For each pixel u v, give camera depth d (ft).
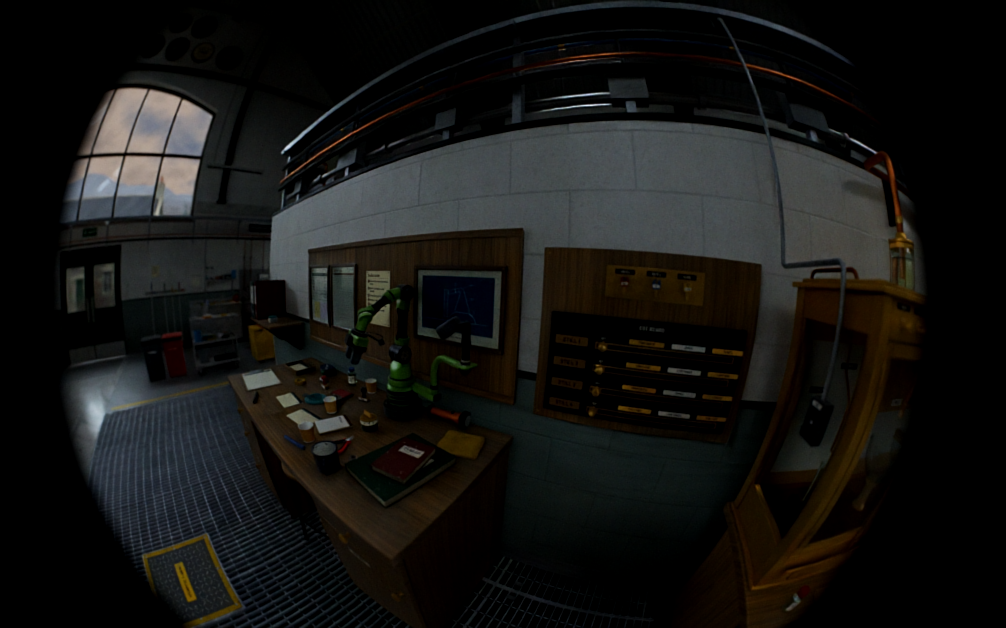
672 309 2.357
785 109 1.394
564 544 3.186
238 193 14.089
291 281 6.188
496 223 3.260
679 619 1.292
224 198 12.790
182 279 11.045
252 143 13.863
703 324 2.206
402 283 3.977
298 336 6.049
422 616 1.747
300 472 2.108
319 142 5.403
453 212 3.535
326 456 2.165
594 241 2.745
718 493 2.128
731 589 0.907
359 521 1.709
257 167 14.957
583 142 2.645
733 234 2.007
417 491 2.220
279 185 17.206
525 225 3.091
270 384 3.906
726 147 1.869
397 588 1.680
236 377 3.863
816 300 1.141
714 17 1.356
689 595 1.500
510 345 3.242
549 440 3.191
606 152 2.545
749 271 1.906
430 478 2.413
